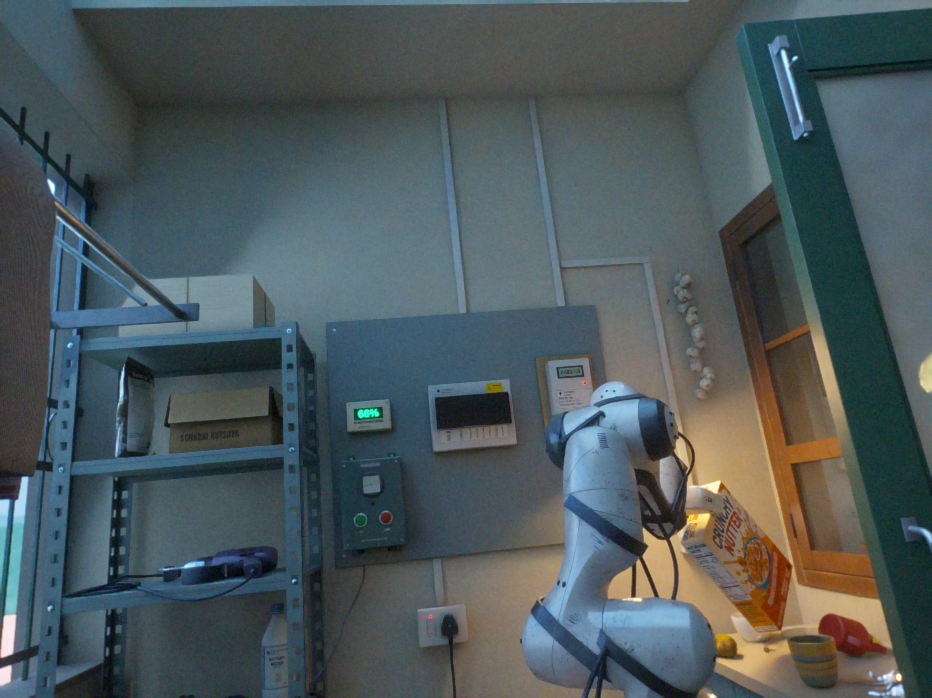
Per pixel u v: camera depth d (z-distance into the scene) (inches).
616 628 30.42
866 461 35.23
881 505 34.58
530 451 73.40
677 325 80.27
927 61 42.72
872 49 42.73
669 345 79.40
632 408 38.32
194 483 69.79
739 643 63.72
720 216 83.03
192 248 77.41
